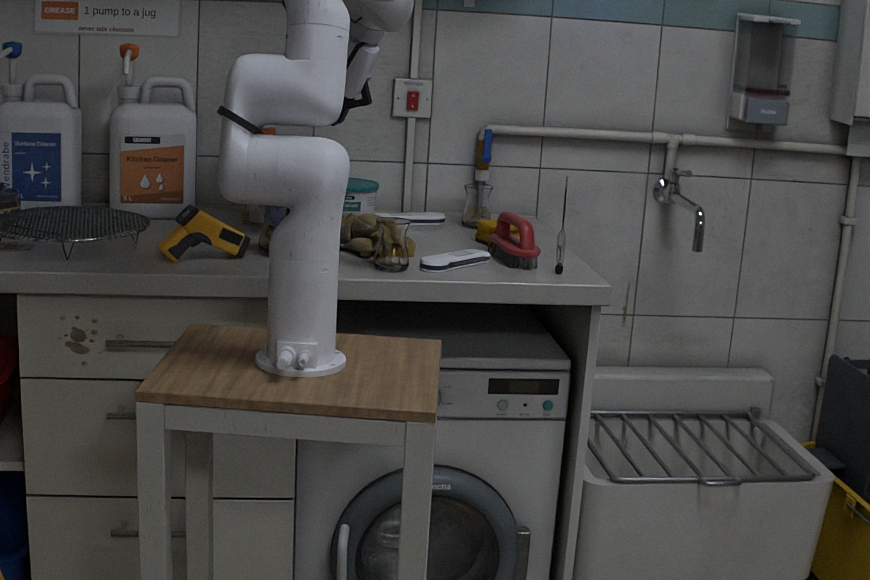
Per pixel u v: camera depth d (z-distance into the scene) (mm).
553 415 2181
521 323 2377
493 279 2021
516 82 2521
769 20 2443
